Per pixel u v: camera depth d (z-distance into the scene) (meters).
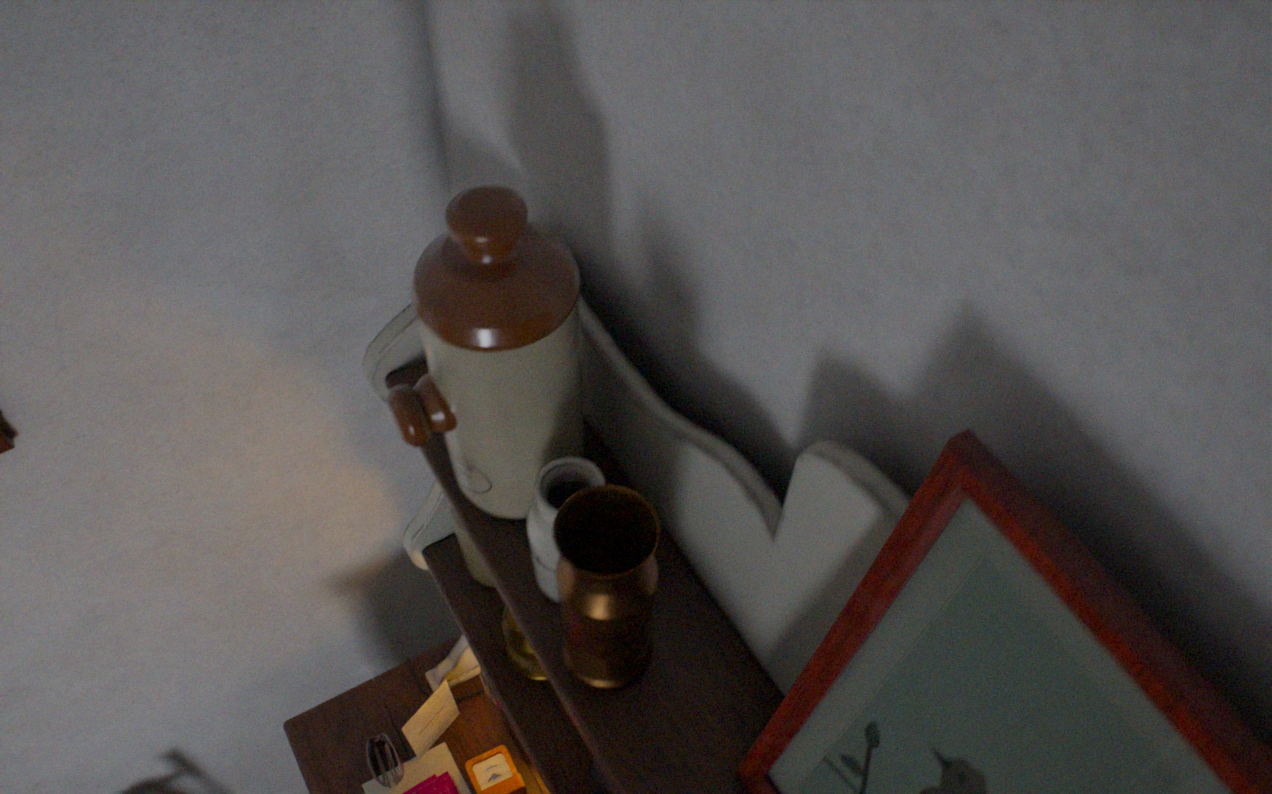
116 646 1.240
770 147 0.446
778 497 0.597
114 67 0.720
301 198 0.919
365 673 1.685
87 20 0.681
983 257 0.349
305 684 1.597
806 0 0.375
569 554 0.516
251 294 0.967
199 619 1.303
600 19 0.544
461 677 1.270
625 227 0.638
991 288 0.351
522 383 0.564
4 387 0.865
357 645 1.599
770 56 0.414
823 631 0.519
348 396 1.159
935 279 0.379
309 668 1.566
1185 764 0.296
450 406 0.595
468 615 0.947
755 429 0.587
